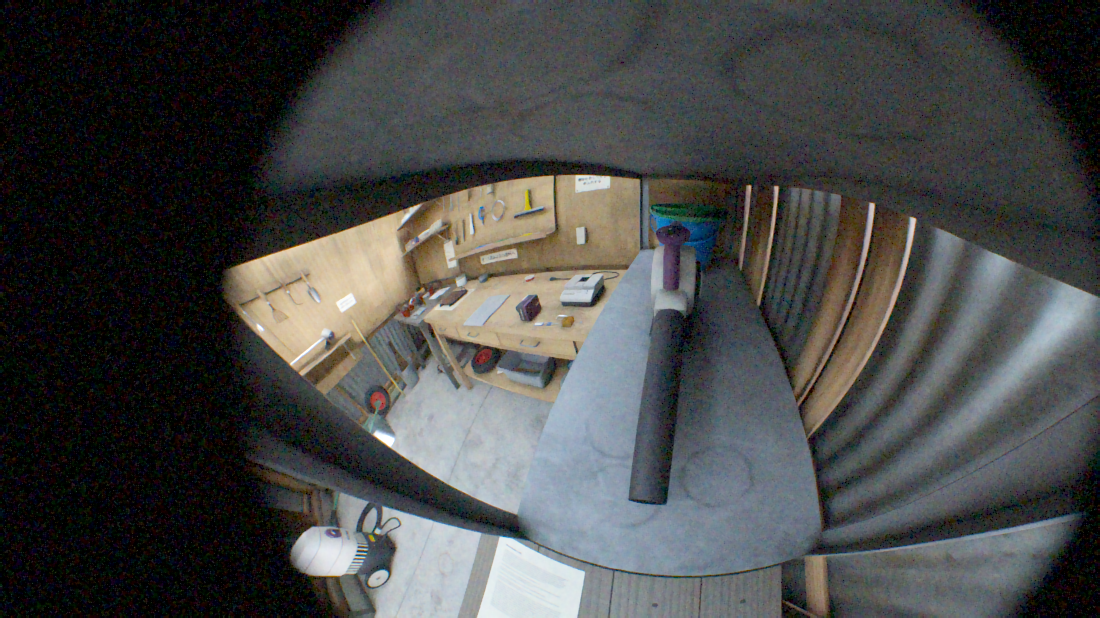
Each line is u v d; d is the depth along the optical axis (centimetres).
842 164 12.9
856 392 29.5
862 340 22.8
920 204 7.2
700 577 18.1
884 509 10.2
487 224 98.7
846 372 26.4
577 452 28.1
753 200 93.4
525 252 116.6
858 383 29.8
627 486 24.6
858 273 26.5
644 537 17.9
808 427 35.6
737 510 21.4
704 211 67.4
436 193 6.7
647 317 59.0
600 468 26.5
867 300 21.5
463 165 8.0
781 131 10.9
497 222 99.1
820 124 6.7
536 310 83.5
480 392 131.3
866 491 16.5
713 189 95.2
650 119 12.2
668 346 36.5
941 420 7.8
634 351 48.2
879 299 19.0
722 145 21.4
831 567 11.2
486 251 113.7
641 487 18.6
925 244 11.9
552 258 119.8
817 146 11.2
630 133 16.5
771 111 7.6
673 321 42.0
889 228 14.6
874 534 6.2
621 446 30.2
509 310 86.8
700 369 44.5
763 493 23.2
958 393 6.4
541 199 94.4
